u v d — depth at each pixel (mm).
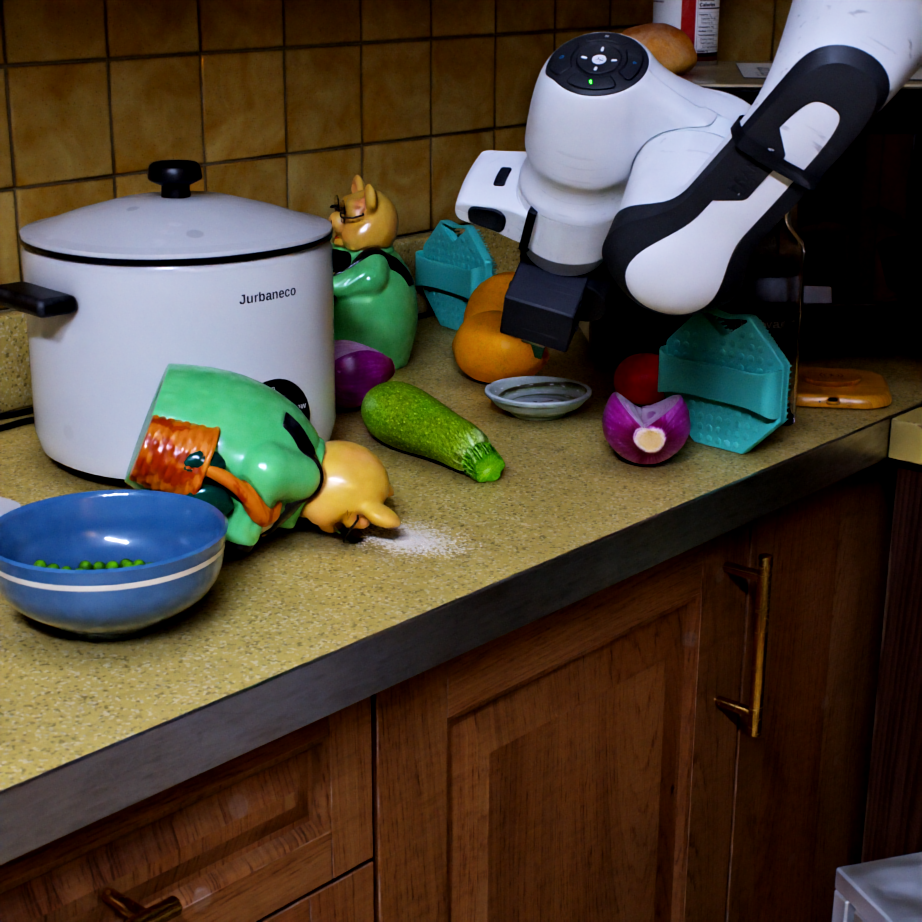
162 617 993
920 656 1542
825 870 1679
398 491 1286
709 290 1133
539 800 1264
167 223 1250
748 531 1416
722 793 1479
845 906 1018
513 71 1952
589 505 1255
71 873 935
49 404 1294
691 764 1428
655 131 1174
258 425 1119
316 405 1320
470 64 1894
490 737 1204
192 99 1608
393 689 1104
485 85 1920
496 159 1297
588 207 1224
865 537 1587
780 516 1452
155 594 973
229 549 1123
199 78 1609
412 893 1167
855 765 1680
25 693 940
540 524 1214
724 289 1137
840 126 1023
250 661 983
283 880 1061
